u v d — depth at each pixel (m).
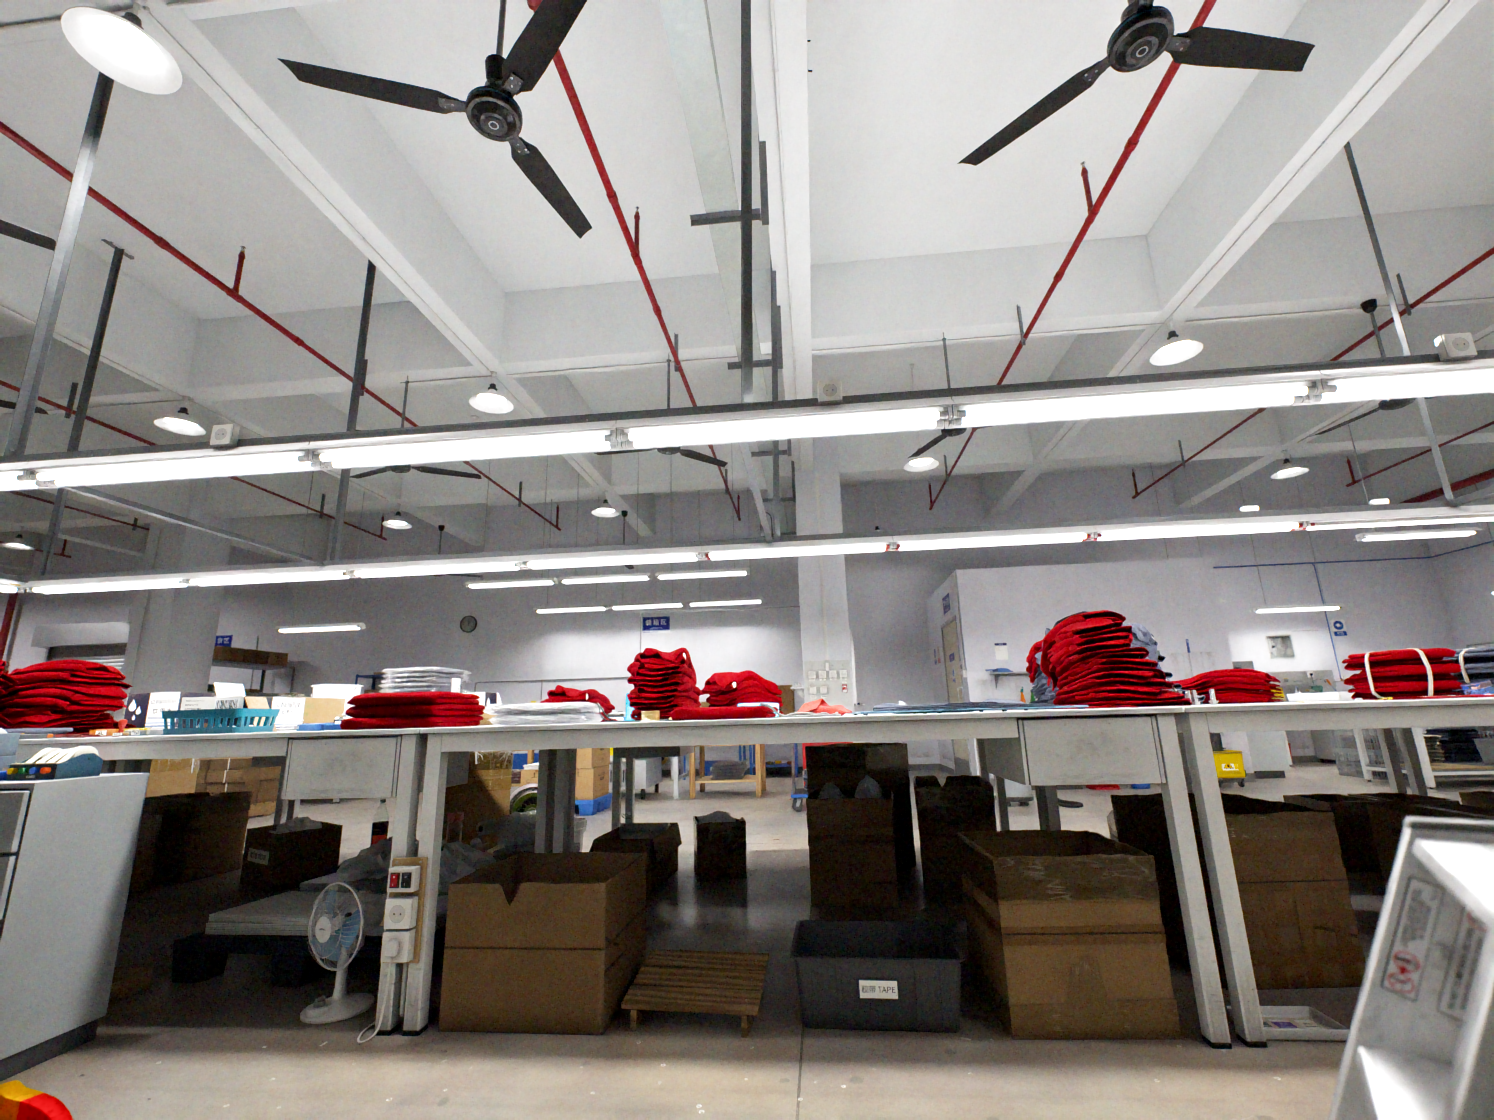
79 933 1.963
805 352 5.862
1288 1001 2.023
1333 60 3.612
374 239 4.383
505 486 9.311
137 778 2.152
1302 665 10.135
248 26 3.333
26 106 4.186
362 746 2.179
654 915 3.097
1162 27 2.233
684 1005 1.946
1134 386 2.271
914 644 10.785
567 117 4.370
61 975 1.912
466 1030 1.977
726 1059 1.775
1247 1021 1.772
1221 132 4.575
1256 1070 1.649
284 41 3.569
